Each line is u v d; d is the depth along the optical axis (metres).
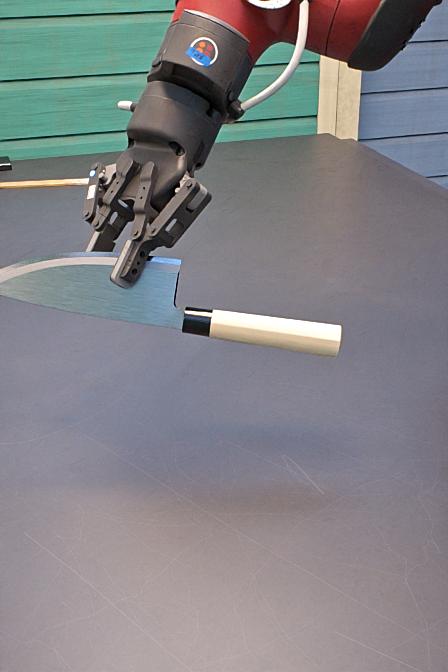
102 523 0.661
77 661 0.540
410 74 2.176
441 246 1.192
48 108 1.763
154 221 0.695
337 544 0.636
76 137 1.810
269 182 1.481
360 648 0.546
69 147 1.811
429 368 0.877
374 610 0.576
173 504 0.681
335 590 0.593
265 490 0.696
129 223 1.295
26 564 0.621
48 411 0.810
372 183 1.468
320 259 1.153
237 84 0.729
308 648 0.547
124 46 1.752
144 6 1.729
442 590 0.592
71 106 1.775
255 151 1.672
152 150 0.729
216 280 1.092
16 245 1.216
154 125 0.703
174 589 0.596
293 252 1.178
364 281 1.083
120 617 0.573
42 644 0.553
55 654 0.545
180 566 0.617
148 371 0.878
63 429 0.782
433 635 0.555
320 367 0.882
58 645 0.552
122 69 1.771
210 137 0.726
